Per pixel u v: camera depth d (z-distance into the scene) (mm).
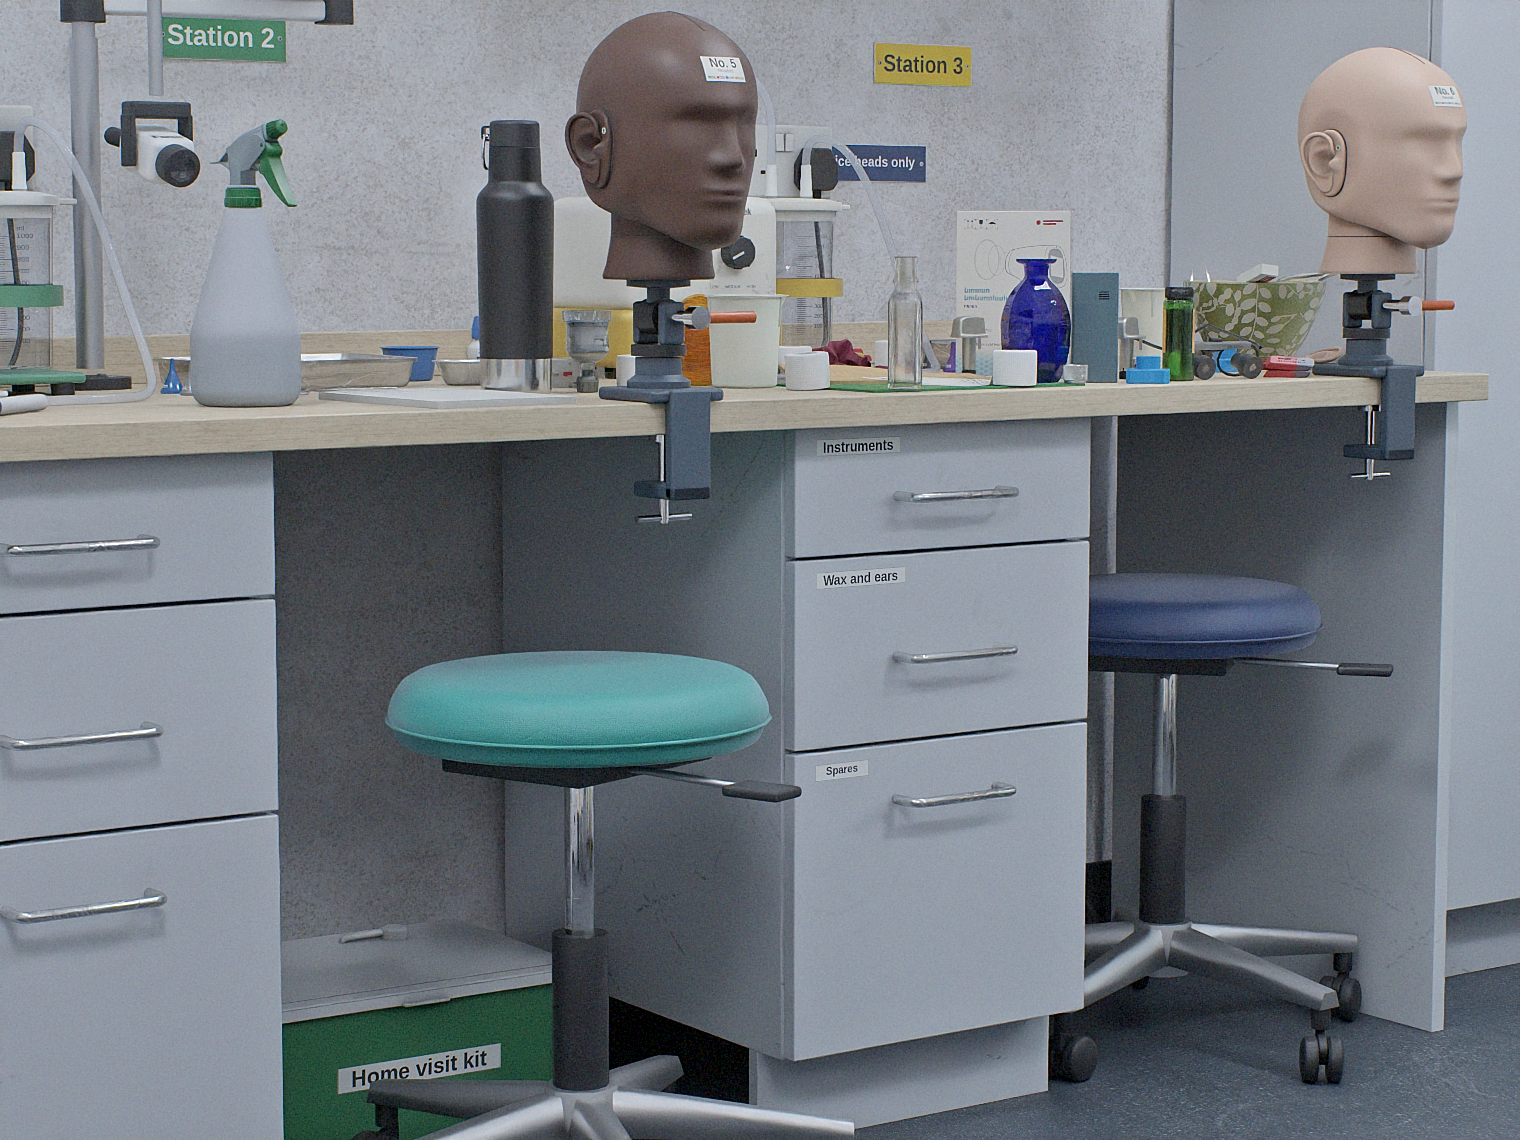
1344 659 3709
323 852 3456
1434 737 3599
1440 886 3617
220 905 2733
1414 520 3604
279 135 2786
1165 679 3560
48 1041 2652
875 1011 3159
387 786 3494
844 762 3108
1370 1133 3221
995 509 3190
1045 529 3230
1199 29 3998
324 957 3279
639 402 2902
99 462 2632
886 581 3118
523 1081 2954
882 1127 3241
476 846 3567
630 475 3283
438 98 3455
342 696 3452
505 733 2703
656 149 2825
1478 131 3715
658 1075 3072
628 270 2889
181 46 3275
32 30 3183
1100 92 3996
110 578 2647
